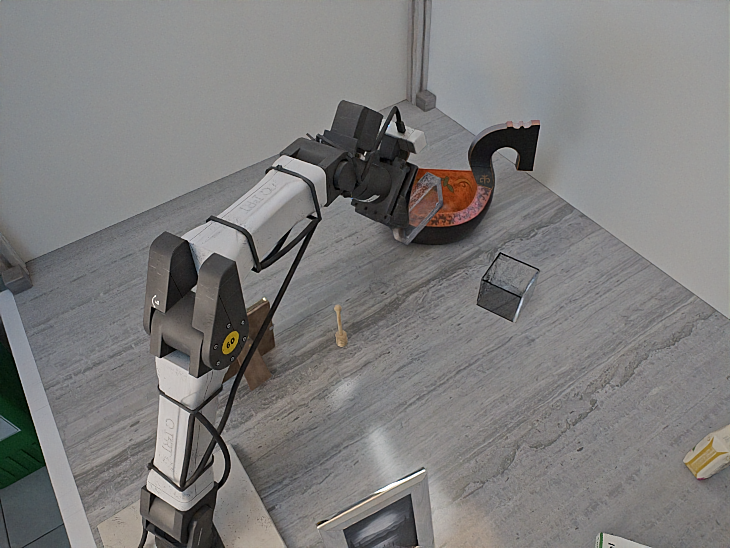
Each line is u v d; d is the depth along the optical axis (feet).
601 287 3.406
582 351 3.119
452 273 3.519
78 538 2.577
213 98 3.733
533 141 3.192
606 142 3.374
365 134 2.377
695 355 3.079
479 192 3.425
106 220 3.857
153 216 3.952
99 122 3.393
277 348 3.201
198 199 4.052
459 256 3.609
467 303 3.362
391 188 2.649
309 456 2.782
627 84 3.070
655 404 2.899
